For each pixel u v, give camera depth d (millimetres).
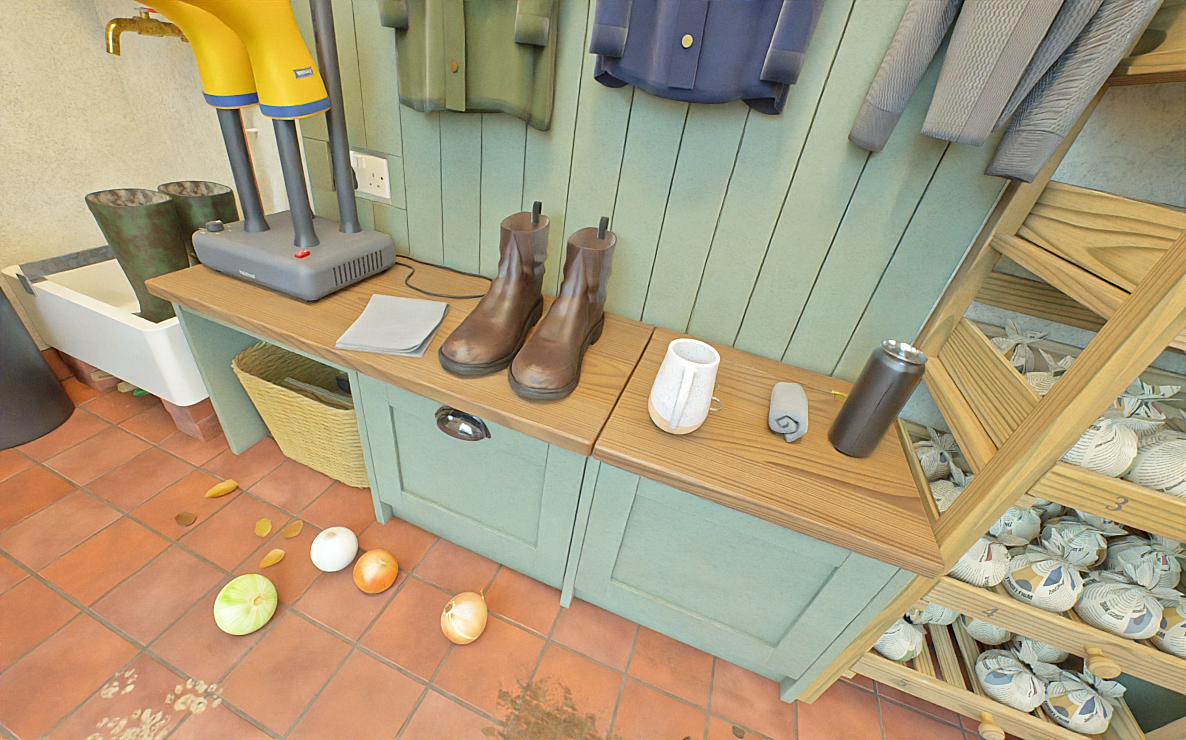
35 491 907
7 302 937
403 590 856
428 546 942
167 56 1036
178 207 934
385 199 1018
